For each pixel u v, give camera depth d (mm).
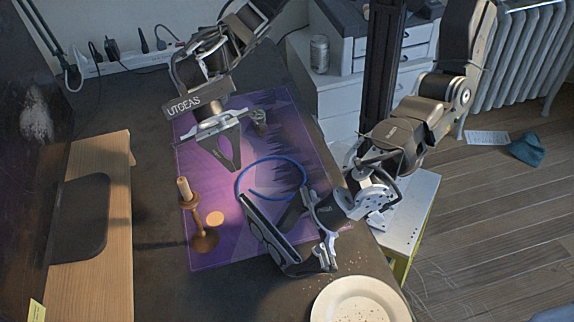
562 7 1624
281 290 734
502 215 1690
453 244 1608
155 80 1214
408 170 646
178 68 697
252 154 974
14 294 521
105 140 904
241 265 773
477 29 634
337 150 1342
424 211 1156
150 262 787
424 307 1440
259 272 761
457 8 642
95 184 796
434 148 1977
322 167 933
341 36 1261
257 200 877
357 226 820
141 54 1252
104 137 911
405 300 710
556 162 1875
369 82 902
